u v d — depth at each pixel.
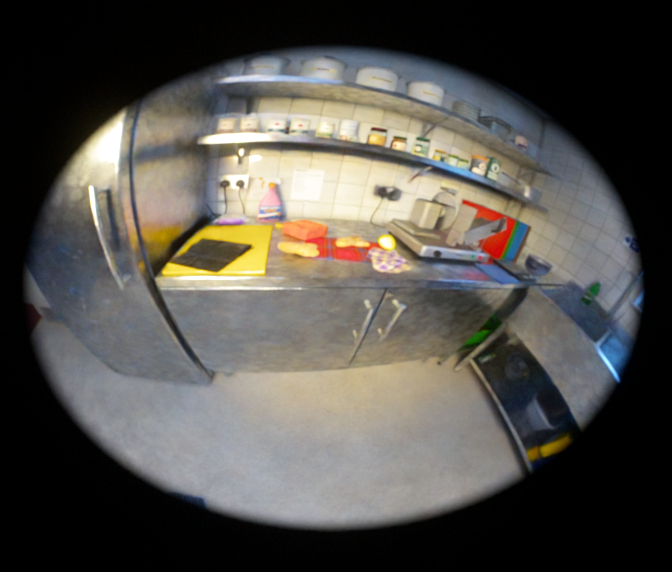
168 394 0.904
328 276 0.638
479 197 1.207
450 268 0.820
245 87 0.453
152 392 0.877
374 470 0.698
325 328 0.794
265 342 0.802
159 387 0.924
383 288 0.698
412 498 0.505
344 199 1.134
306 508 0.451
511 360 1.217
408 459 0.757
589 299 0.768
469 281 0.752
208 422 0.828
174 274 0.546
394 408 1.074
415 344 1.017
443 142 0.906
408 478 0.639
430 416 1.020
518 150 0.720
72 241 0.331
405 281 0.691
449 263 0.865
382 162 0.993
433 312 0.846
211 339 0.746
